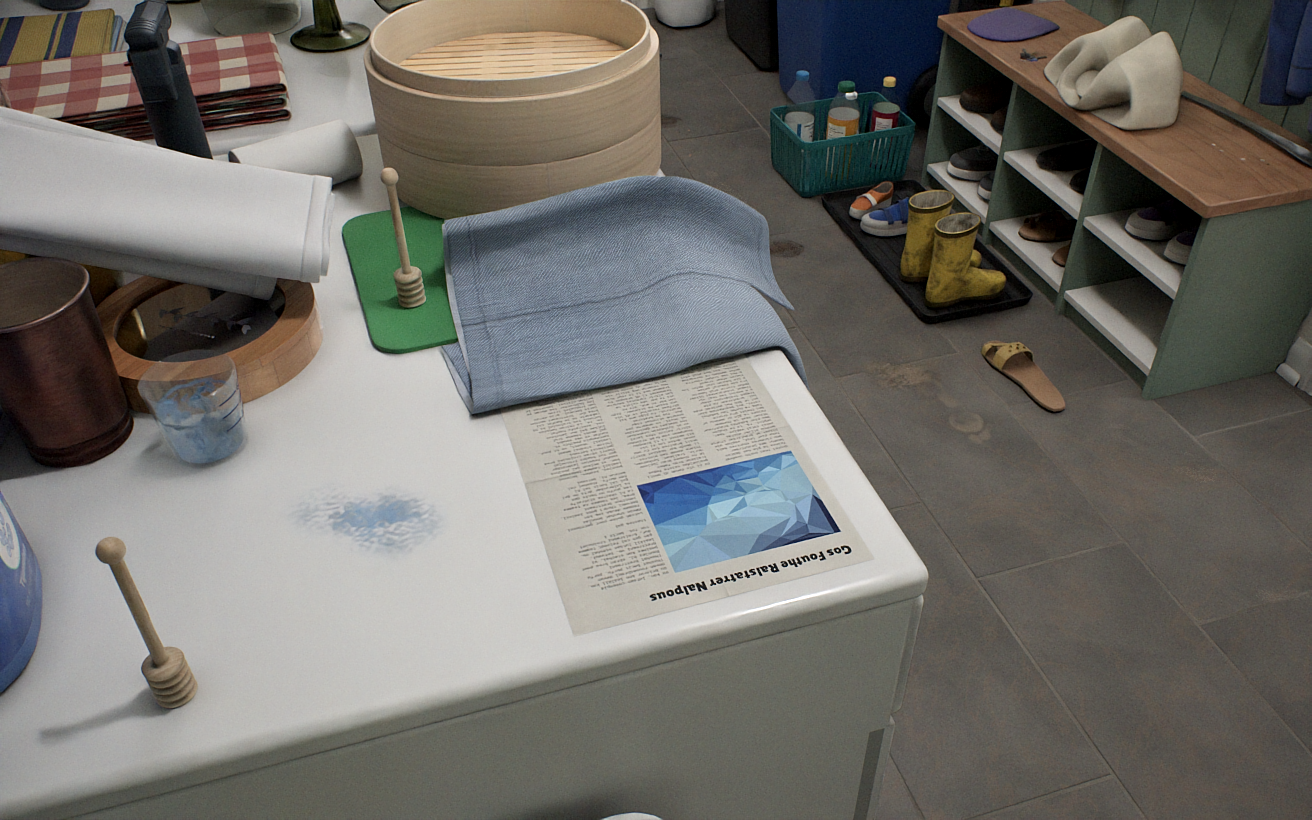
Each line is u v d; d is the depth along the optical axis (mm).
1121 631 1829
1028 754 1650
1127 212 2397
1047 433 2223
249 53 1124
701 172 3111
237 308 782
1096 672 1765
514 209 820
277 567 625
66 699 556
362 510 660
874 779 747
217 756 533
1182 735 1673
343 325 811
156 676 535
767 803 723
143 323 768
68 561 629
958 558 1959
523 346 779
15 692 559
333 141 949
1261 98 2157
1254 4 2251
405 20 985
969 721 1695
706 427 718
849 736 702
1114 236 2318
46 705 553
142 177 742
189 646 581
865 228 2809
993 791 1602
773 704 652
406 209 937
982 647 1806
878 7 3041
